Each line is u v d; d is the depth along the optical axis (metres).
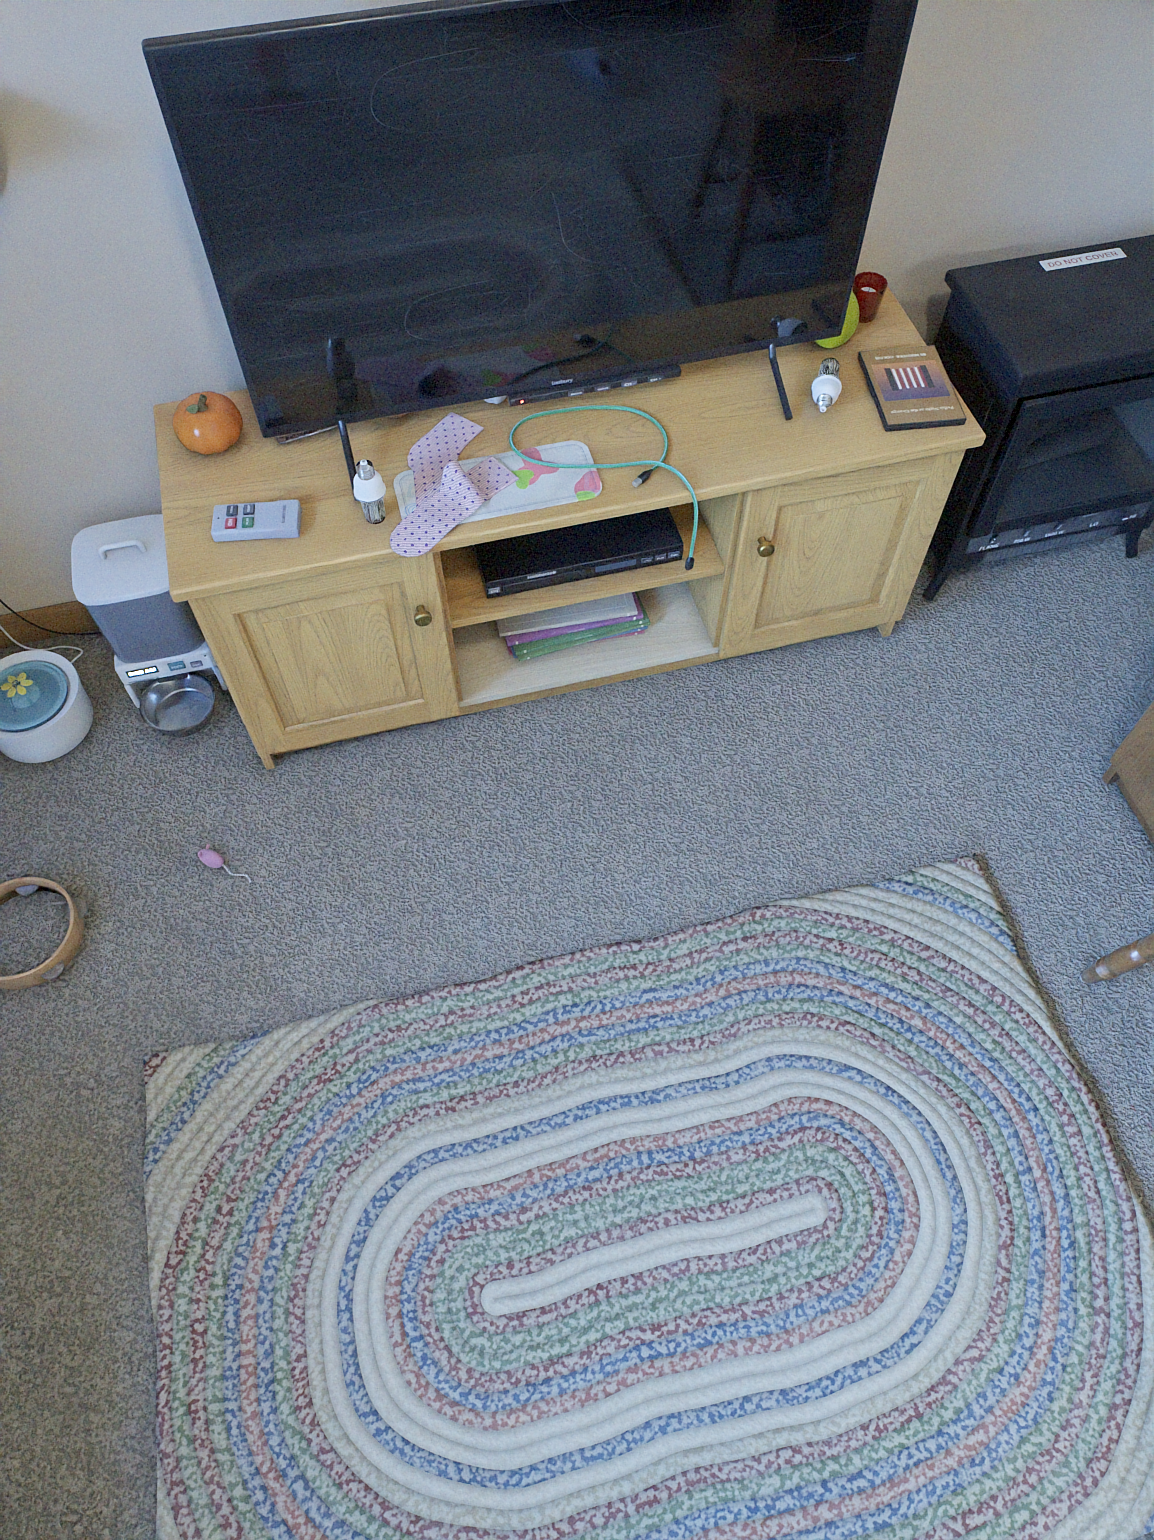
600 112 1.451
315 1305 1.656
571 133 1.465
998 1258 1.683
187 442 1.775
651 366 1.817
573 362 1.771
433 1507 1.524
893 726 2.203
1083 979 1.914
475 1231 1.708
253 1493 1.533
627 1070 1.838
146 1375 1.618
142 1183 1.758
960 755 2.167
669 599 2.263
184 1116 1.798
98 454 2.003
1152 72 1.901
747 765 2.158
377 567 1.748
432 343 1.677
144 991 1.925
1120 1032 1.875
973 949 1.942
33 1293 1.676
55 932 1.984
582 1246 1.696
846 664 2.284
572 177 1.515
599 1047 1.858
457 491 1.744
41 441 1.952
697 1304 1.654
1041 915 1.988
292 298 1.559
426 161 1.447
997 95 1.864
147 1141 1.776
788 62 1.459
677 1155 1.765
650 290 1.696
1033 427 1.959
